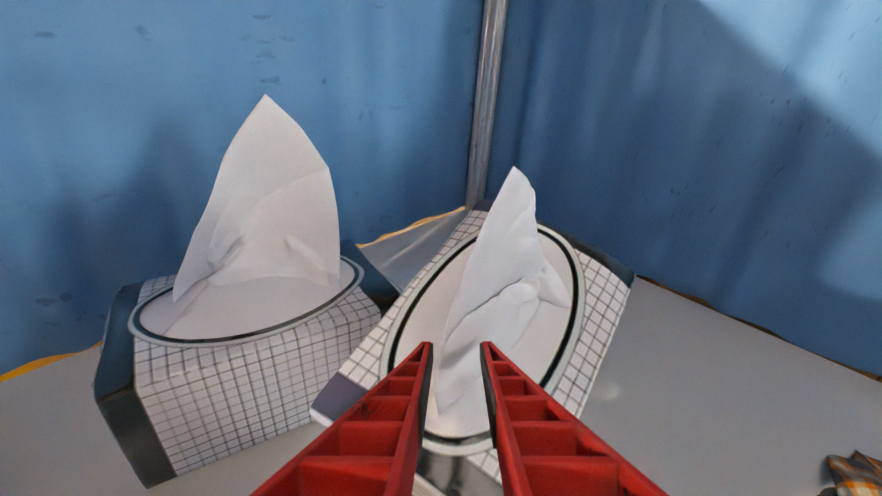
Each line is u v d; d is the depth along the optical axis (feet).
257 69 1.544
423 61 2.132
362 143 2.010
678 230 1.996
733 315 1.923
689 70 1.746
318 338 1.117
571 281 0.825
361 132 1.981
